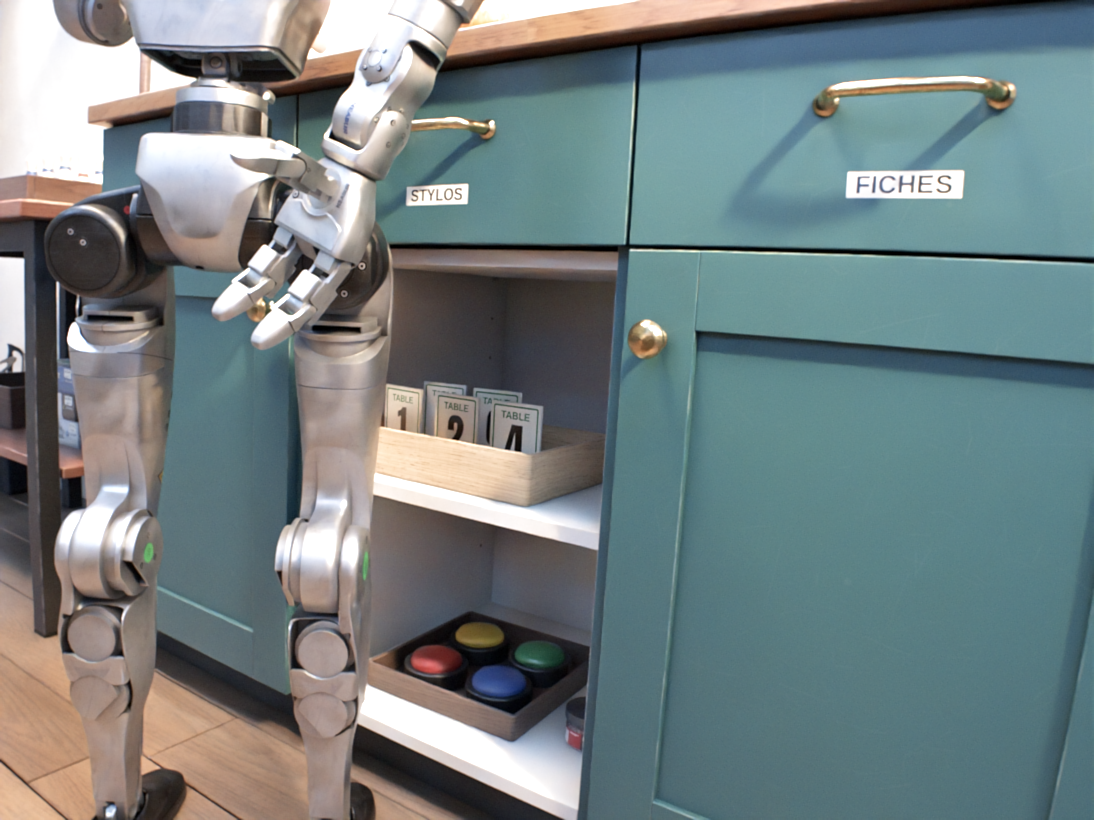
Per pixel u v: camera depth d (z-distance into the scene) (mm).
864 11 602
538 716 1009
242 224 724
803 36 633
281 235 700
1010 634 588
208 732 1117
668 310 720
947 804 620
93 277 746
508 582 1396
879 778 650
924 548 620
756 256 671
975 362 589
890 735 643
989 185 567
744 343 691
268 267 690
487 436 1091
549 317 1308
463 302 1257
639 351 705
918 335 604
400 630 1224
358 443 807
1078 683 556
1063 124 536
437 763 1016
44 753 1029
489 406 1085
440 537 1279
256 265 691
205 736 1106
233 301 681
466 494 942
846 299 633
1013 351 567
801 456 670
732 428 703
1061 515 563
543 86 775
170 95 1085
